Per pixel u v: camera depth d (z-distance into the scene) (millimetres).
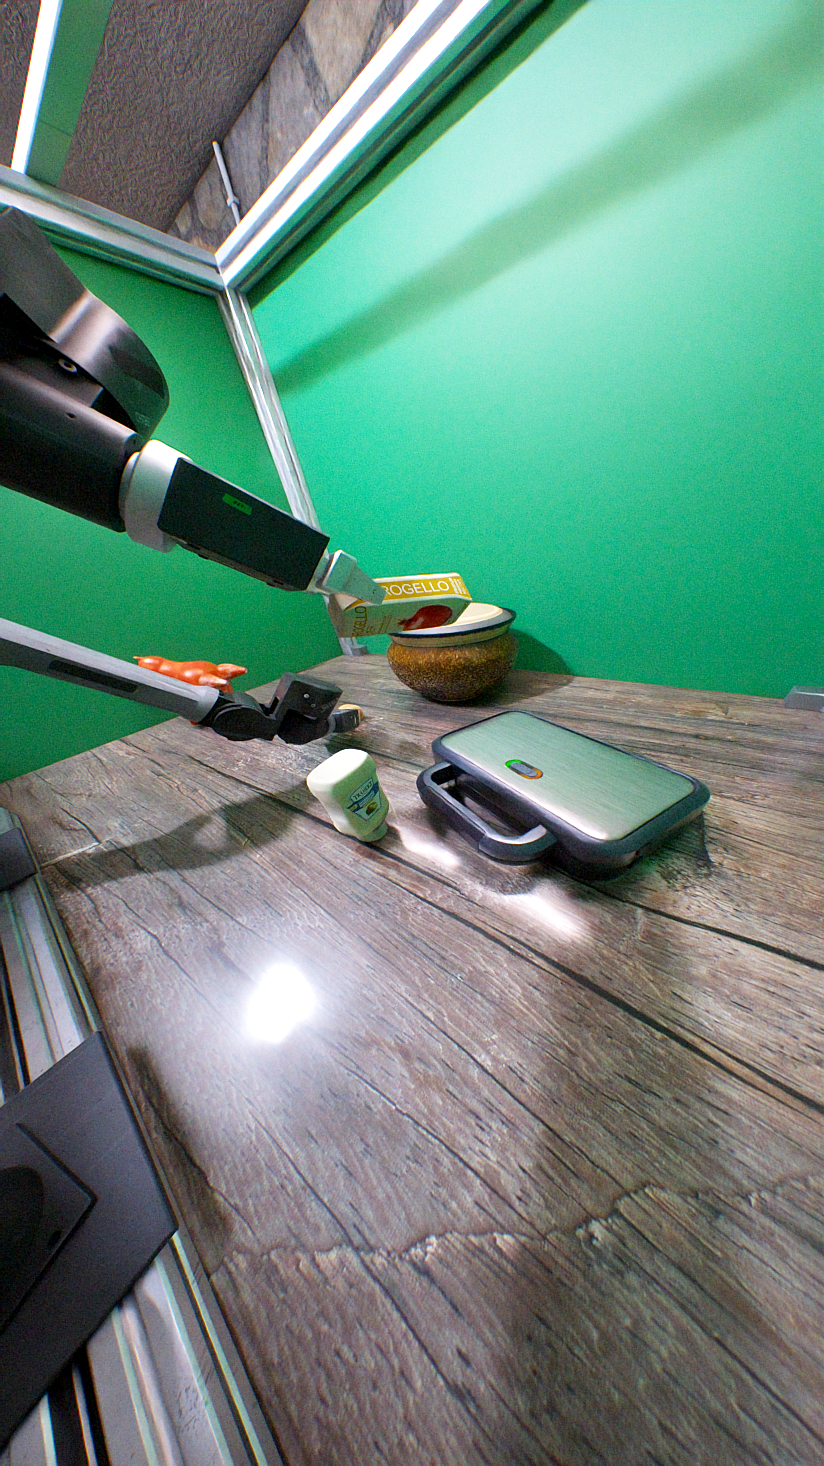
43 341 144
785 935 267
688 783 334
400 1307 155
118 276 527
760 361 376
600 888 318
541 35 326
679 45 297
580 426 489
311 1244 172
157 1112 221
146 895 372
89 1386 145
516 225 406
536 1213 172
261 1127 210
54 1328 144
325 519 849
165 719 800
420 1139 198
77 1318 146
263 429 736
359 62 705
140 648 716
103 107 803
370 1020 250
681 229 351
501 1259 163
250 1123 212
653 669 654
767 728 504
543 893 321
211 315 618
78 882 400
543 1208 173
